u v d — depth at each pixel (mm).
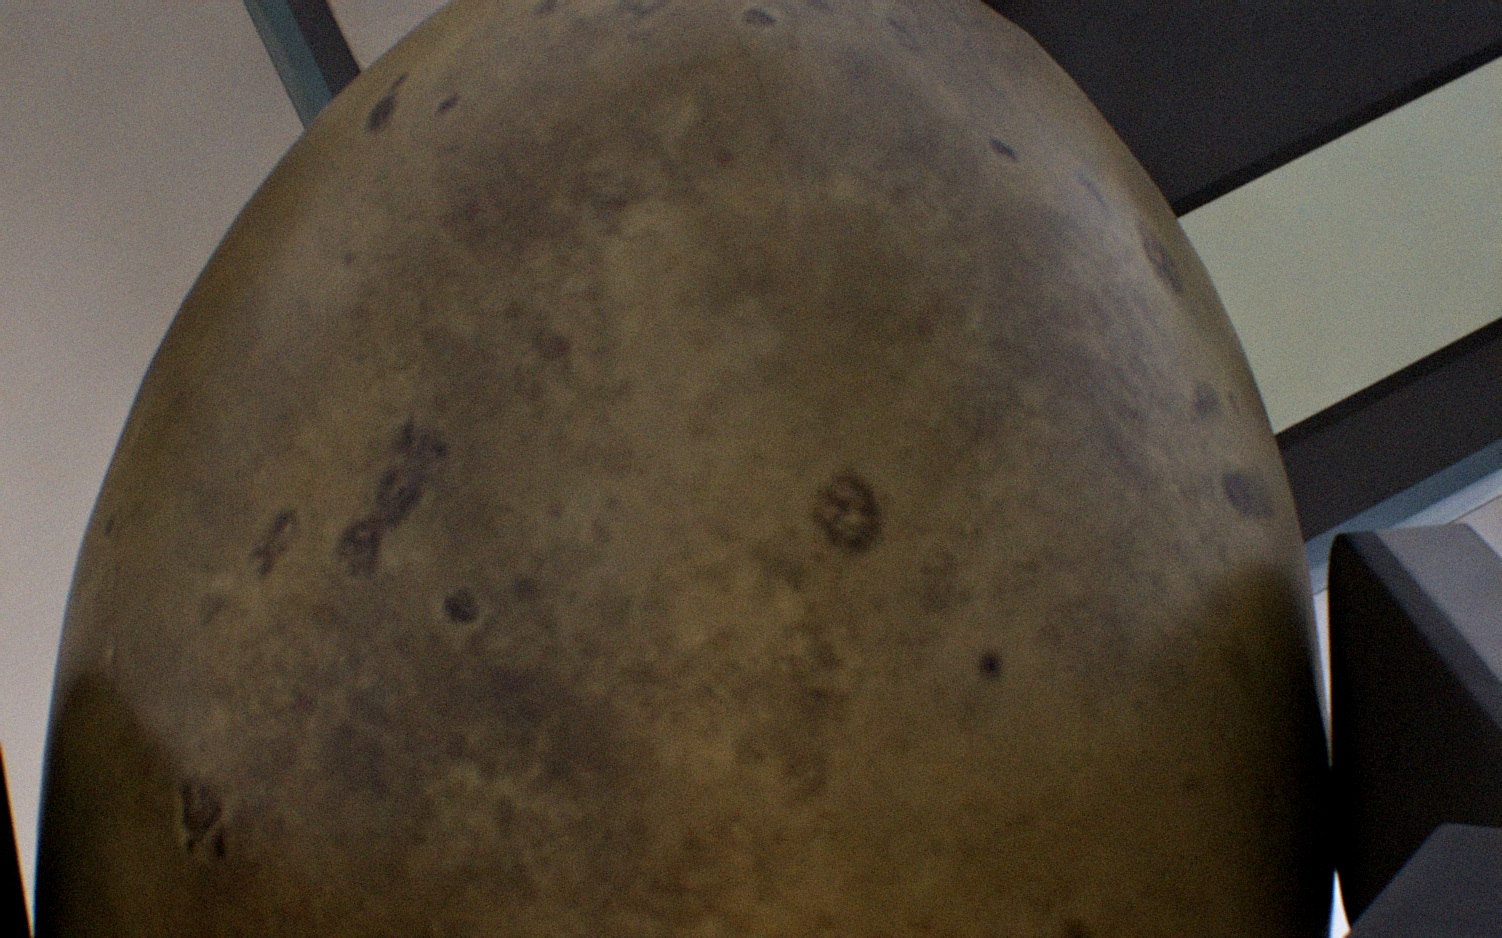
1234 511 148
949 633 131
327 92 356
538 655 128
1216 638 143
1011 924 131
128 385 461
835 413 132
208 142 466
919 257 137
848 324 134
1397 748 141
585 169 138
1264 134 355
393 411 135
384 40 344
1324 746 155
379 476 134
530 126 141
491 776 128
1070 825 133
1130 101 356
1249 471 151
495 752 128
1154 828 136
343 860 129
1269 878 143
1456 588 140
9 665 456
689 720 127
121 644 142
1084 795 134
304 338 140
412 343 136
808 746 128
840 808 128
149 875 136
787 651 129
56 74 468
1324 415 351
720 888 127
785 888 127
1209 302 156
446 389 134
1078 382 140
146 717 138
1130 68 356
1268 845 143
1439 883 90
